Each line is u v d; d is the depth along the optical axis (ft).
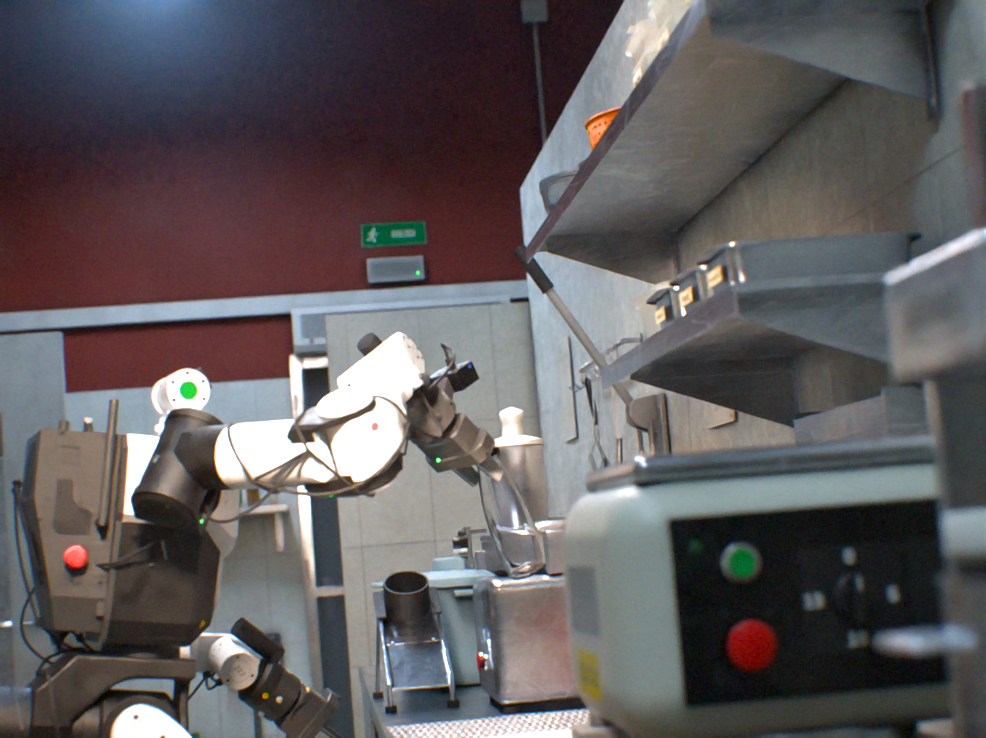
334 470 7.441
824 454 4.613
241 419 25.540
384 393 7.633
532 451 10.326
